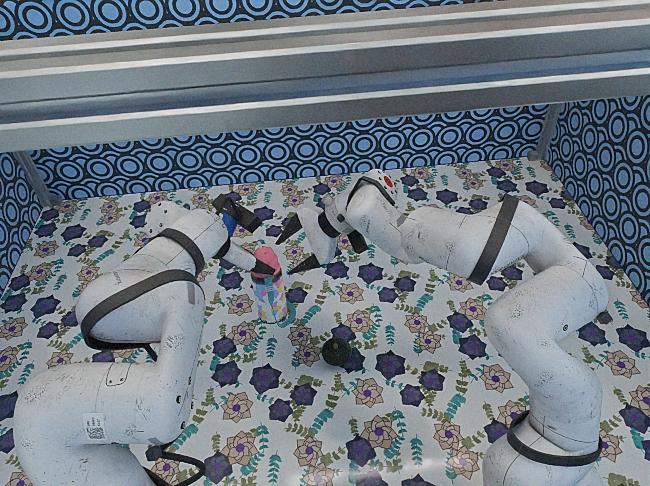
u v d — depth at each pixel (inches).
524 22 7.06
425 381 47.86
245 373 49.28
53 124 7.14
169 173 68.67
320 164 70.09
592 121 59.69
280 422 45.54
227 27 7.38
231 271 59.05
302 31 7.31
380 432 44.49
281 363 49.91
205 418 46.11
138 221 66.11
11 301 57.15
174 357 21.49
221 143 66.29
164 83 6.88
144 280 23.28
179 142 65.58
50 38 7.36
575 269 25.63
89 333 23.53
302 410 46.28
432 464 42.34
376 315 53.63
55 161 65.71
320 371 49.09
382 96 7.34
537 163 71.47
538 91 7.53
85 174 67.49
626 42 7.13
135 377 20.98
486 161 72.31
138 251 28.86
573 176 65.01
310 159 69.36
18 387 49.22
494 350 49.96
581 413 24.15
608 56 7.54
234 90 7.33
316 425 45.20
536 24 7.00
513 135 69.94
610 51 7.22
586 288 25.02
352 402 46.64
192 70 6.80
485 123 68.16
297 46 6.81
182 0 53.95
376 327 52.52
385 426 44.87
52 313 55.66
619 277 55.96
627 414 44.73
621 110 54.23
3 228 59.43
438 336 51.41
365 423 45.14
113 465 22.12
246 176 70.25
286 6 55.40
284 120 7.44
